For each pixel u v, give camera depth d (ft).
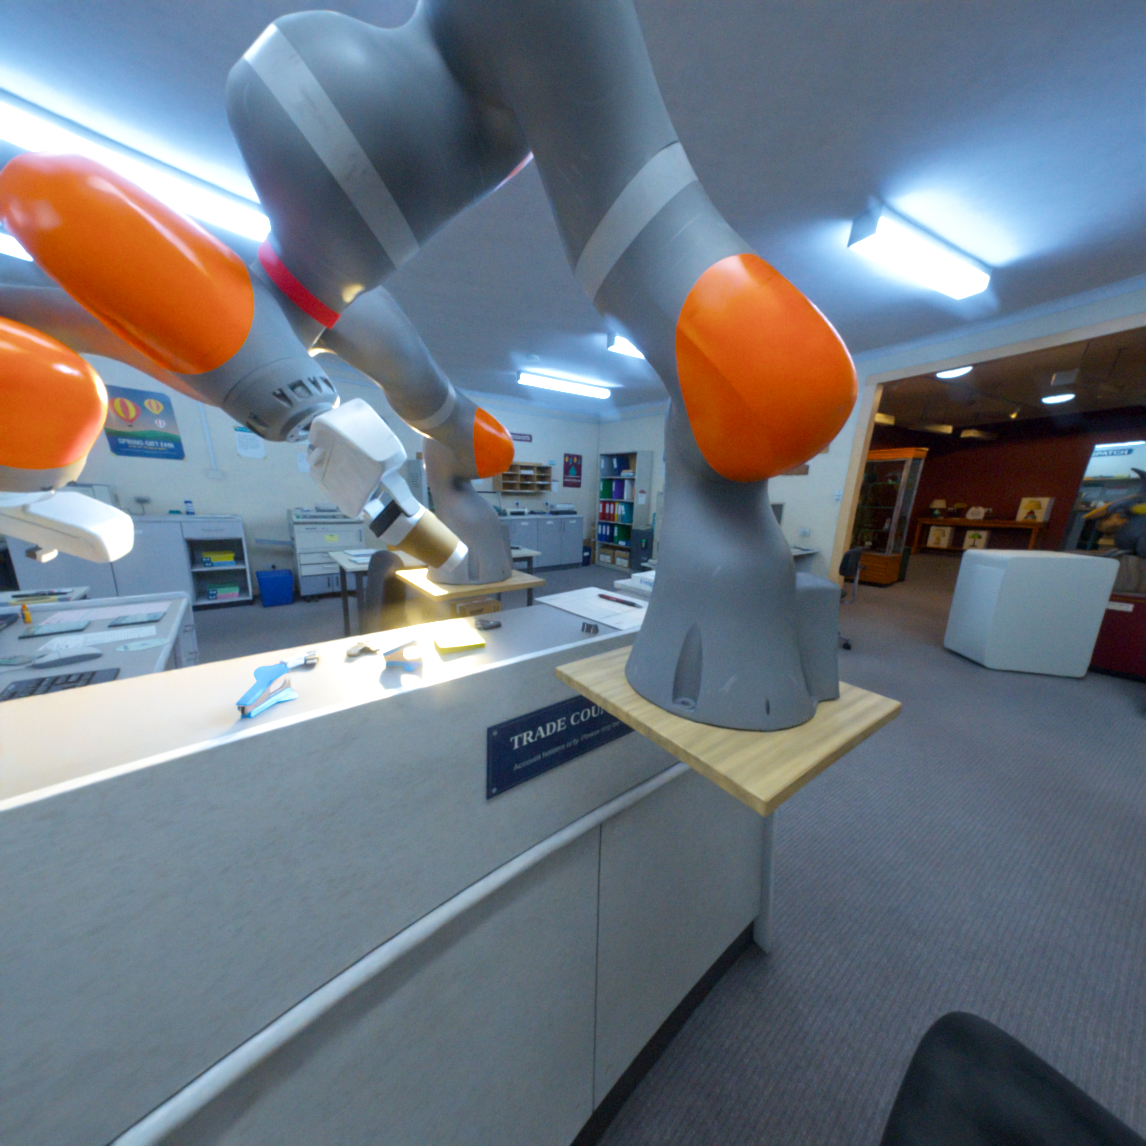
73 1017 1.526
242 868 1.673
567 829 2.634
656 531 19.141
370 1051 2.146
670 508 1.870
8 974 1.431
